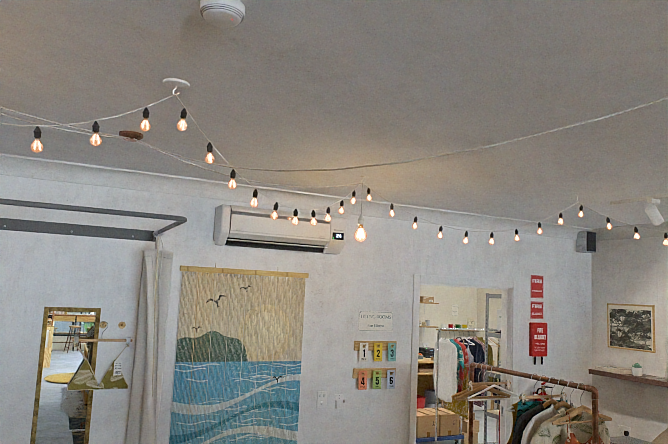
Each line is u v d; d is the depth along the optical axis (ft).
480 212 15.056
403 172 10.608
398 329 14.360
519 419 9.496
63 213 11.281
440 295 33.331
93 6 4.757
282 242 12.799
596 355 17.053
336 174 11.071
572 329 16.939
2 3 4.780
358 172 10.793
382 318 14.181
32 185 11.087
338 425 13.431
